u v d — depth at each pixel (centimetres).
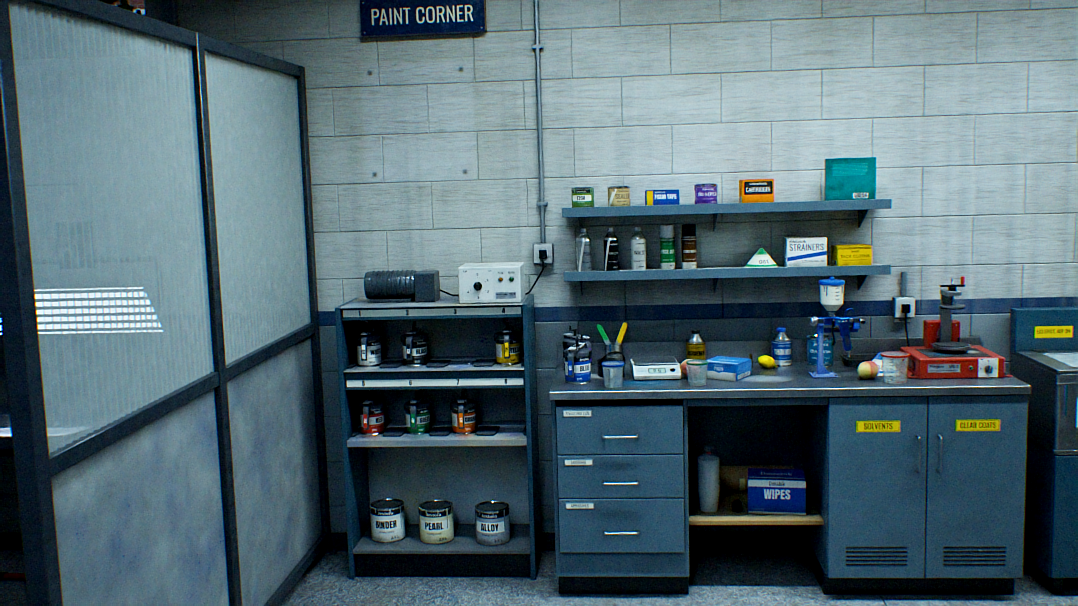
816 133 458.3
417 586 453.8
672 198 449.3
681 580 436.0
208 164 358.7
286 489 442.9
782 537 481.7
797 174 461.1
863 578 429.6
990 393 407.1
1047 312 450.1
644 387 424.1
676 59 459.1
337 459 494.9
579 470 425.5
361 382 453.9
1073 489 415.1
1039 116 449.8
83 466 276.4
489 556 460.3
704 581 449.7
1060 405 411.4
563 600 434.4
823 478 427.9
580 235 457.7
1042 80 447.8
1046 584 431.6
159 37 326.4
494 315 445.5
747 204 442.7
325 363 489.5
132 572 302.7
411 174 475.0
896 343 464.7
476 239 476.4
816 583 443.8
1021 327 451.8
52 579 255.5
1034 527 436.6
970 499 414.2
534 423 465.5
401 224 478.2
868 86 454.0
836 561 421.7
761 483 437.6
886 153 457.0
